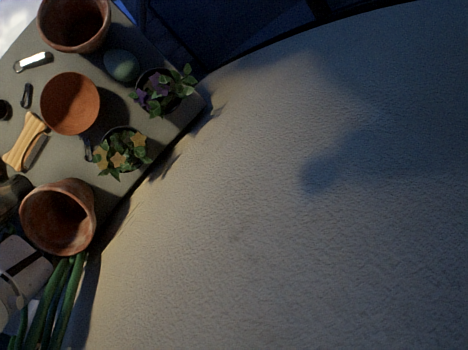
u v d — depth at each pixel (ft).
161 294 0.531
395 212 0.290
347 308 0.249
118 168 0.998
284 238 0.411
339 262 0.306
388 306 0.213
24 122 0.914
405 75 0.452
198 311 0.415
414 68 0.441
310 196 0.438
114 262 0.905
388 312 0.208
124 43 1.074
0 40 0.900
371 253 0.279
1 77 0.740
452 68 0.343
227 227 0.548
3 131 0.848
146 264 0.692
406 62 0.478
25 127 0.902
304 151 0.546
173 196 0.921
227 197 0.640
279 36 1.820
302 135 0.597
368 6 0.952
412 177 0.301
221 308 0.387
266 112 0.864
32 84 0.871
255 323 0.322
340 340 0.223
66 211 1.198
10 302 0.454
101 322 0.628
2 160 0.889
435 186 0.261
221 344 0.327
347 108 0.538
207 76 3.642
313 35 1.262
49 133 1.024
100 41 0.876
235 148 0.826
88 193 1.133
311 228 0.385
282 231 0.426
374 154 0.388
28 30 0.733
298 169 0.517
